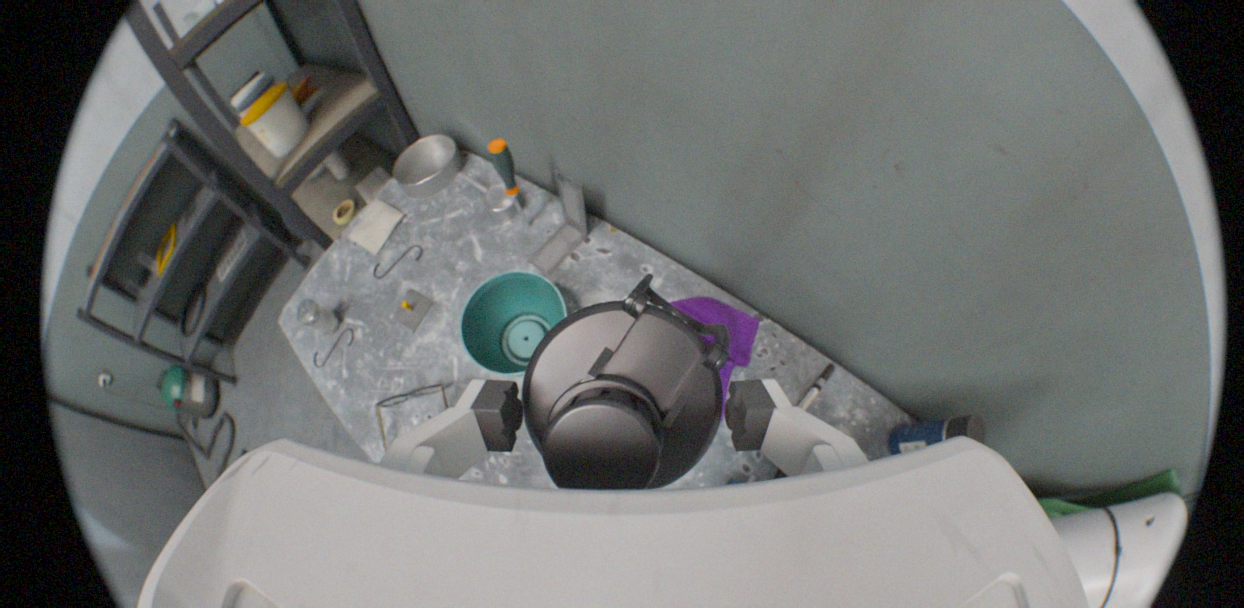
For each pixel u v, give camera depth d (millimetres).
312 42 591
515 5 308
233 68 596
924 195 247
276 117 416
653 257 626
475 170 689
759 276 530
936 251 281
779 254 460
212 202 722
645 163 465
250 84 453
